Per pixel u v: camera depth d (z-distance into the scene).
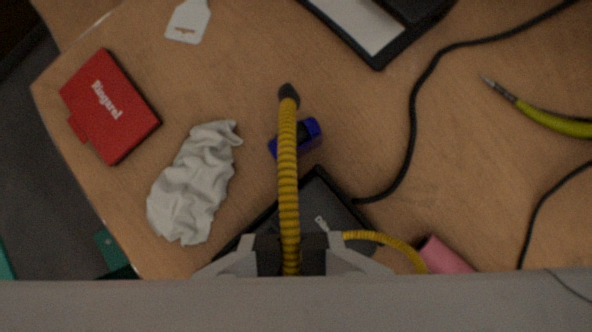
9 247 1.440
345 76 0.339
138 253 0.394
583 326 0.060
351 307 0.076
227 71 0.353
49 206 1.381
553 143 0.314
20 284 0.096
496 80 0.314
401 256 0.358
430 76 0.327
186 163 0.359
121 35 0.360
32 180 1.376
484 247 0.345
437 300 0.075
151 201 0.361
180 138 0.369
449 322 0.069
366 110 0.341
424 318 0.071
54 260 1.414
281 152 0.129
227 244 0.353
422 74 0.325
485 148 0.330
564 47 0.303
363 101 0.341
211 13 0.345
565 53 0.303
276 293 0.082
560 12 0.300
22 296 0.089
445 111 0.331
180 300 0.083
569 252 0.329
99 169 0.386
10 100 1.343
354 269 0.108
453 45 0.311
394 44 0.317
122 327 0.076
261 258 0.124
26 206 1.397
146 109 0.353
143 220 0.388
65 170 1.349
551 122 0.303
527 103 0.312
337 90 0.342
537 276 0.078
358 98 0.341
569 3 0.288
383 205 0.353
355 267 0.107
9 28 1.164
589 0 0.299
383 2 0.243
